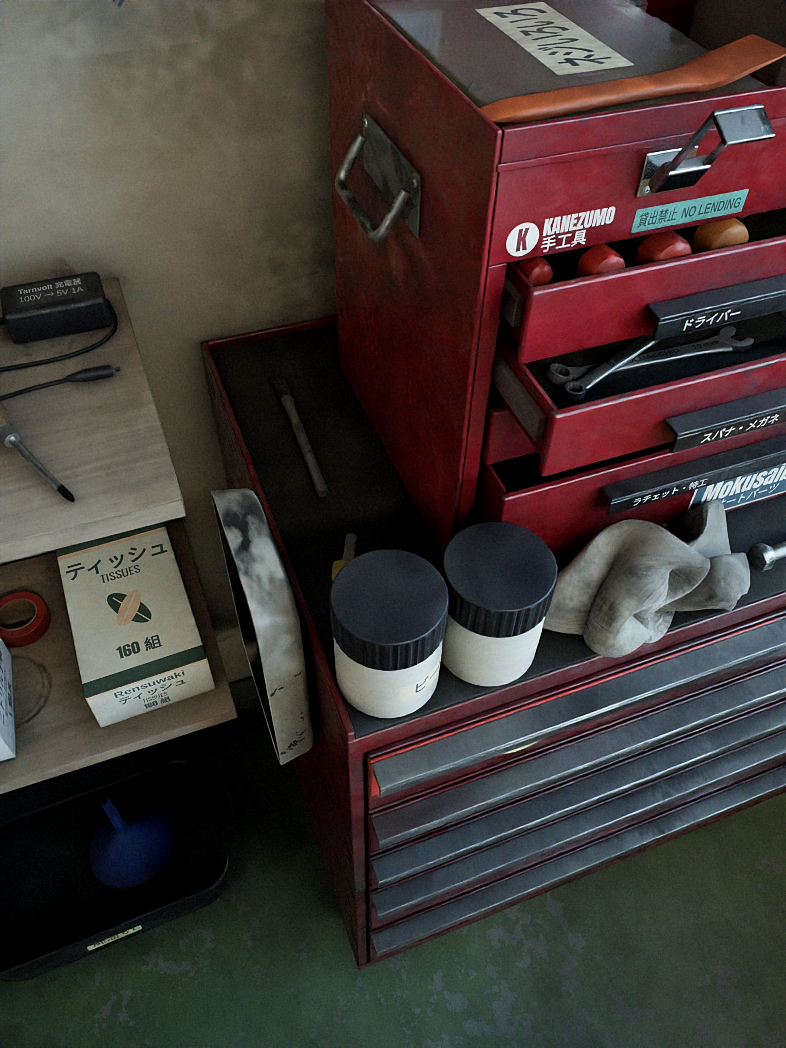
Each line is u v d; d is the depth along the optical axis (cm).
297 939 114.3
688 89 44.3
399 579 51.6
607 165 42.6
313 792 94.5
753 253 47.4
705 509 61.7
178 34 62.5
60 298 66.3
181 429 89.7
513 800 75.0
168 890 117.8
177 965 111.8
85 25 59.9
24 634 85.3
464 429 53.2
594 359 54.7
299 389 78.0
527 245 44.3
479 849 81.3
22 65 60.3
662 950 114.3
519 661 55.6
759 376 48.9
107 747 79.3
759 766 89.1
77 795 126.6
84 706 82.1
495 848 81.4
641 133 41.9
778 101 43.6
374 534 66.3
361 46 52.6
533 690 59.4
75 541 55.4
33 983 110.0
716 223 50.9
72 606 82.8
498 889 91.7
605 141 41.5
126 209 70.5
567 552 62.3
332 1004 109.1
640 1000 110.2
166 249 74.4
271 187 73.8
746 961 113.6
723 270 47.5
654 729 69.7
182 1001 109.0
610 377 53.5
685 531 61.8
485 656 54.3
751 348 55.9
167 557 87.1
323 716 64.0
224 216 74.1
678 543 56.1
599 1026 108.1
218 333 82.7
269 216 75.7
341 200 65.4
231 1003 109.0
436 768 56.7
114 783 128.0
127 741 79.7
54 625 88.3
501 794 65.6
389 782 55.9
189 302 79.0
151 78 64.0
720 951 114.4
